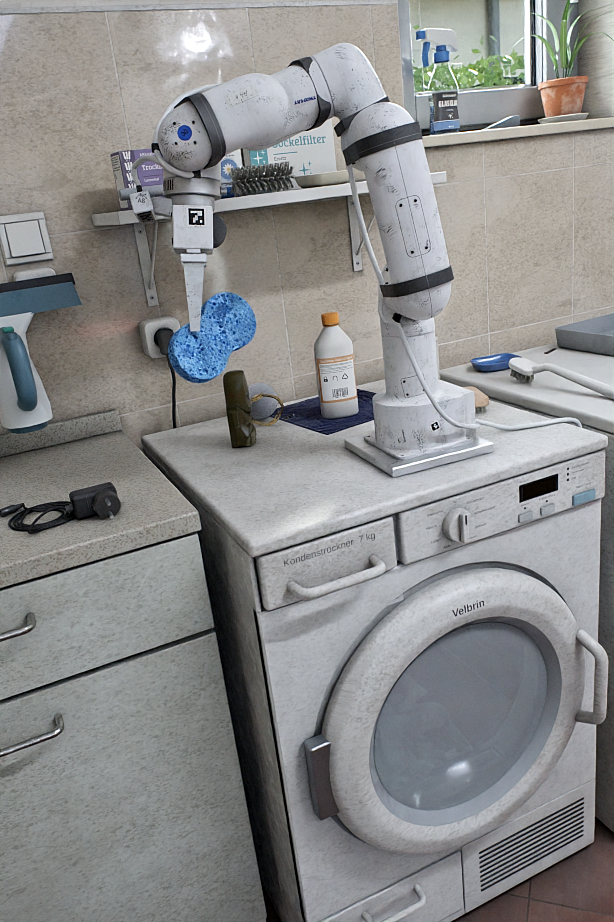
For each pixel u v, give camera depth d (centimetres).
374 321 164.1
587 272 185.5
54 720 102.8
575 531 120.8
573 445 114.4
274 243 149.9
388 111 91.9
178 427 151.7
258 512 104.0
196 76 135.5
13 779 102.5
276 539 96.4
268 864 135.1
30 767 103.1
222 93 93.3
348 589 104.8
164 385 148.2
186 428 146.6
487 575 111.8
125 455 130.0
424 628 106.8
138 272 140.3
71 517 105.2
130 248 138.6
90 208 133.9
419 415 111.9
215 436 139.5
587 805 141.9
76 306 137.3
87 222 134.3
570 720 125.9
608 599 132.2
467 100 174.0
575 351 166.3
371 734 108.5
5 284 125.9
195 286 102.3
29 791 104.0
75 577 98.6
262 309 152.5
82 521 104.3
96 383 142.5
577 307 187.1
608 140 177.6
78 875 111.0
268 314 153.4
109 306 139.8
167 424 150.5
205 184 99.9
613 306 192.1
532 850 138.4
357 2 144.1
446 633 112.1
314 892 117.6
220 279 147.2
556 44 171.0
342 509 101.7
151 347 140.8
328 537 100.3
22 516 107.6
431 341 111.7
